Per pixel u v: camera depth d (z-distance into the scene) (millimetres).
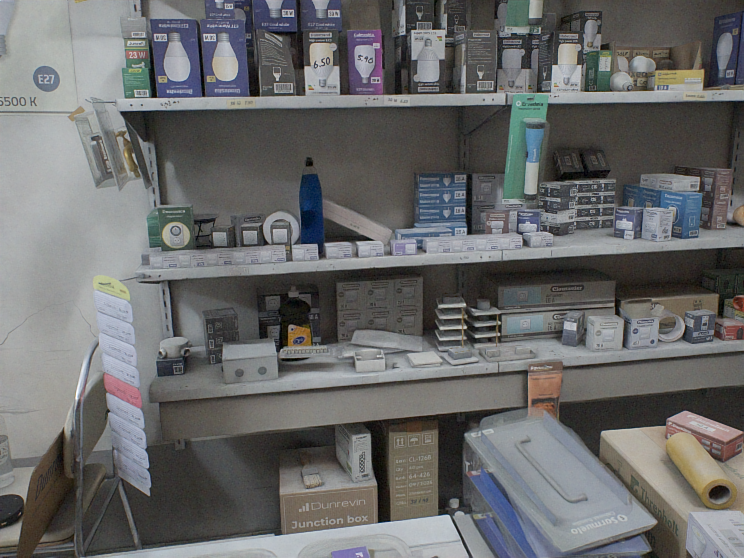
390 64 2063
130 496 2251
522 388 2008
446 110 2128
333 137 2085
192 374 1912
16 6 1844
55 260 2025
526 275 2211
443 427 2401
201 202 2061
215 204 2070
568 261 2331
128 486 2241
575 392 2044
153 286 2096
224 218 2085
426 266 2242
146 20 1672
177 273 1724
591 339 2030
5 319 2040
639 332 2030
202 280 2119
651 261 2390
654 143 2283
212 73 1641
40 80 1899
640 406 2530
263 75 1664
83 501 1908
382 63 1825
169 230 1769
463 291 2267
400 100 1719
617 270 2374
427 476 2096
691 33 2212
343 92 2058
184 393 1805
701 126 2299
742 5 2220
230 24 1623
